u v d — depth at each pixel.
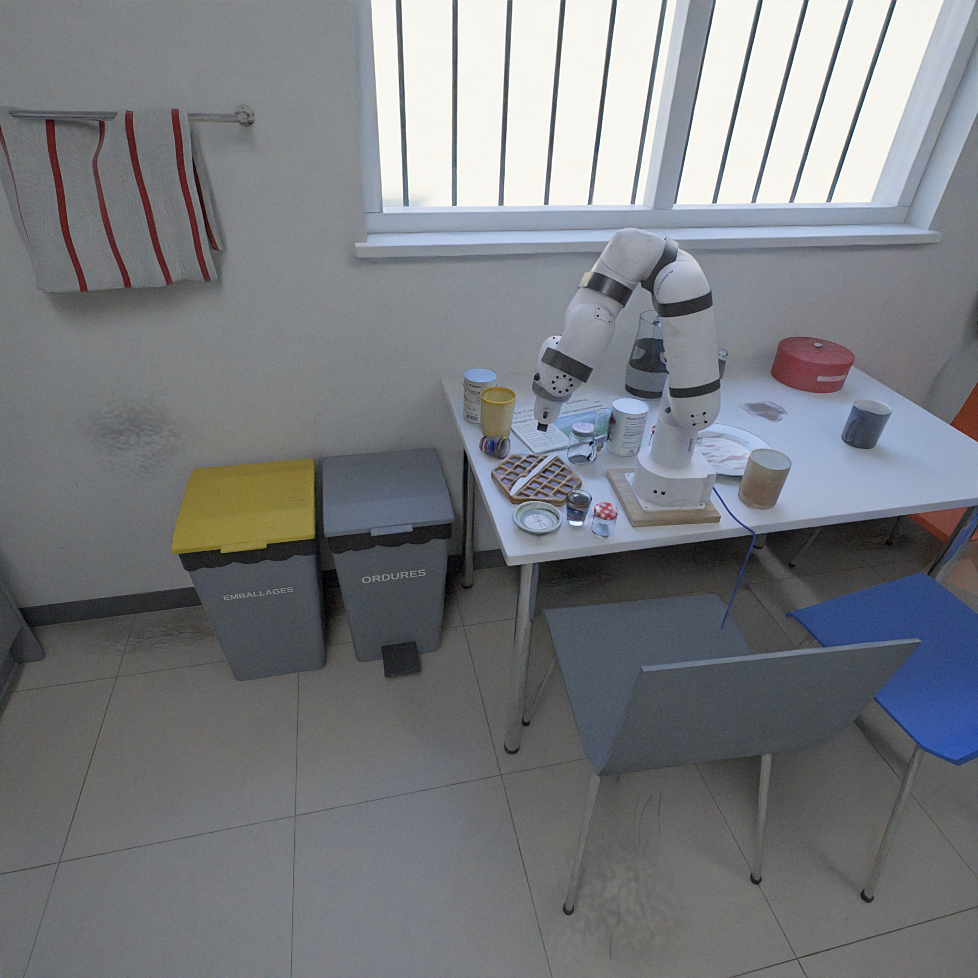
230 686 1.746
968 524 1.488
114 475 1.676
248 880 1.348
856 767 1.613
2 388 1.486
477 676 1.803
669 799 1.527
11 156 1.171
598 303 1.037
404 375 1.696
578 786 1.545
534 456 1.378
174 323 1.487
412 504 1.565
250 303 1.499
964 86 1.653
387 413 1.751
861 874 1.401
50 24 1.141
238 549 1.426
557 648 1.319
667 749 1.005
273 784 1.522
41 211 1.224
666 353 0.987
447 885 1.353
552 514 1.214
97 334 1.463
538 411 1.182
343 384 1.672
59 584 1.836
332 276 1.505
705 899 1.349
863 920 1.327
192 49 1.205
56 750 1.574
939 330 2.020
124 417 1.591
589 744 1.148
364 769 1.562
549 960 1.249
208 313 1.491
